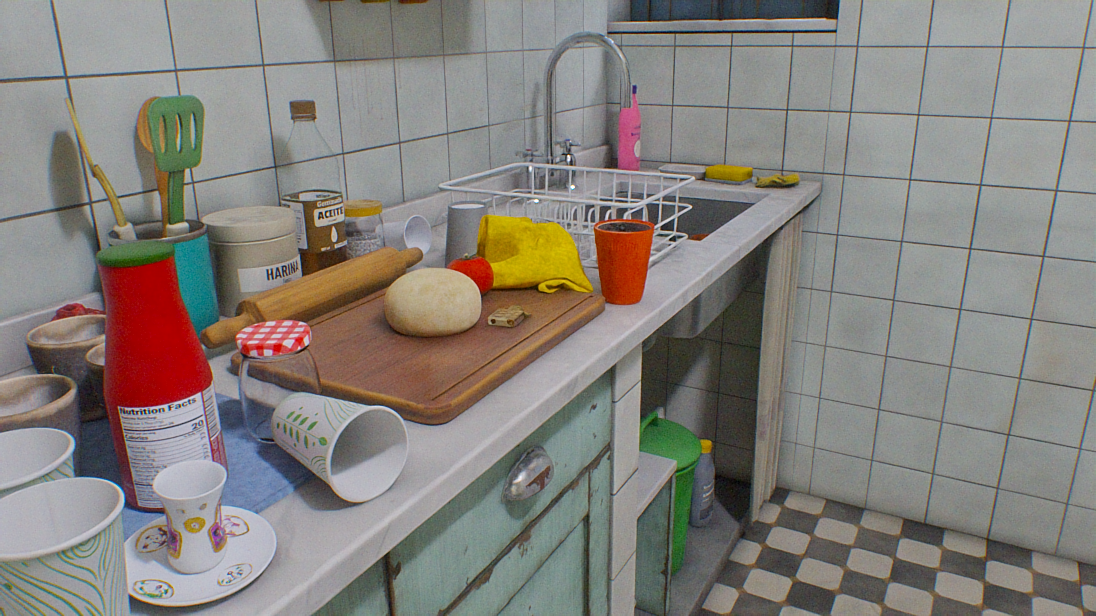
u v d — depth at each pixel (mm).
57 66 932
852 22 1862
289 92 1241
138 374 604
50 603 437
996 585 1886
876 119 1898
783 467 2279
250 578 555
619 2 2214
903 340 2015
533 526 971
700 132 2115
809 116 1970
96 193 997
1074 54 1673
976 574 1925
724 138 2088
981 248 1868
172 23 1052
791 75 1962
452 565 820
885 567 1956
